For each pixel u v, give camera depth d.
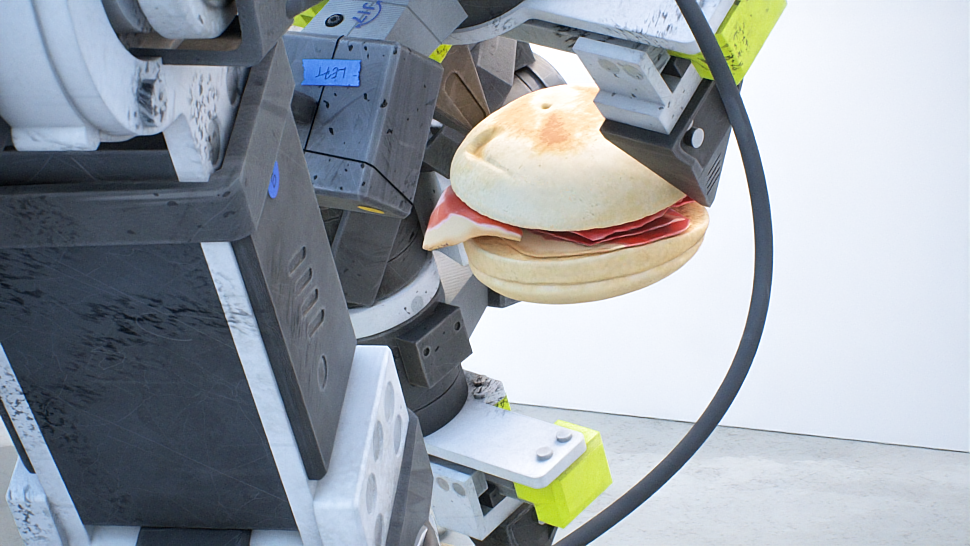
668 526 1.066
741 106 0.536
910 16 1.159
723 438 1.225
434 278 0.837
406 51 0.595
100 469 0.464
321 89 0.603
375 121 0.591
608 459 1.189
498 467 0.824
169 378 0.439
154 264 0.414
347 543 0.468
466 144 0.708
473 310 0.882
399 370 0.835
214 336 0.427
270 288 0.421
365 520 0.467
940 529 1.049
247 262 0.412
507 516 0.858
